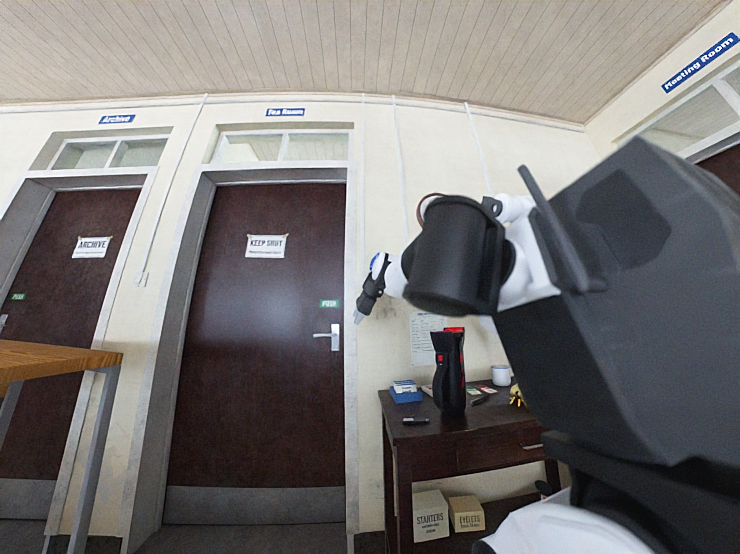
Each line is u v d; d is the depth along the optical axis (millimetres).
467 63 1279
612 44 1099
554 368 220
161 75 1235
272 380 1046
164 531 775
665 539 147
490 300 235
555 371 219
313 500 893
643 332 155
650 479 155
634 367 158
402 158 1336
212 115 1340
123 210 1241
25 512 745
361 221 1165
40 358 398
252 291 1172
